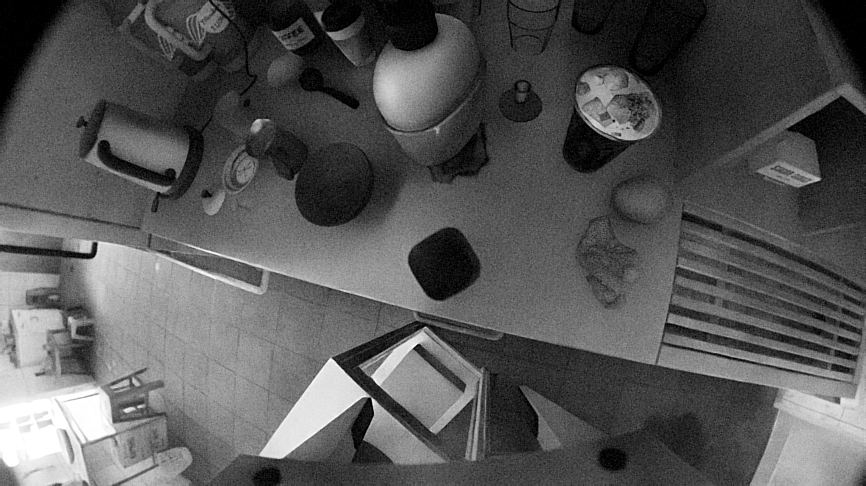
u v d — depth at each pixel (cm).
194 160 44.1
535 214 34.2
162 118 50.3
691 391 100.6
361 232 38.3
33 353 144.5
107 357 183.6
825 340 24.2
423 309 36.4
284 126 41.9
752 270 28.2
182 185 44.4
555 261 33.6
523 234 34.4
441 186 36.5
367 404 13.2
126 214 48.5
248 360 142.0
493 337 44.4
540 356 114.8
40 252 29.3
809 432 65.4
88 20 22.0
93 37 25.1
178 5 25.9
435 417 96.6
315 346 133.8
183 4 26.4
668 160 31.0
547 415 10.4
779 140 18.9
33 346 145.0
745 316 28.2
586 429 8.9
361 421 11.9
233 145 44.2
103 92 33.1
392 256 37.4
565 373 112.7
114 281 180.6
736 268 33.3
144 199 52.5
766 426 89.3
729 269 33.5
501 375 117.4
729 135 20.1
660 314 30.8
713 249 29.6
